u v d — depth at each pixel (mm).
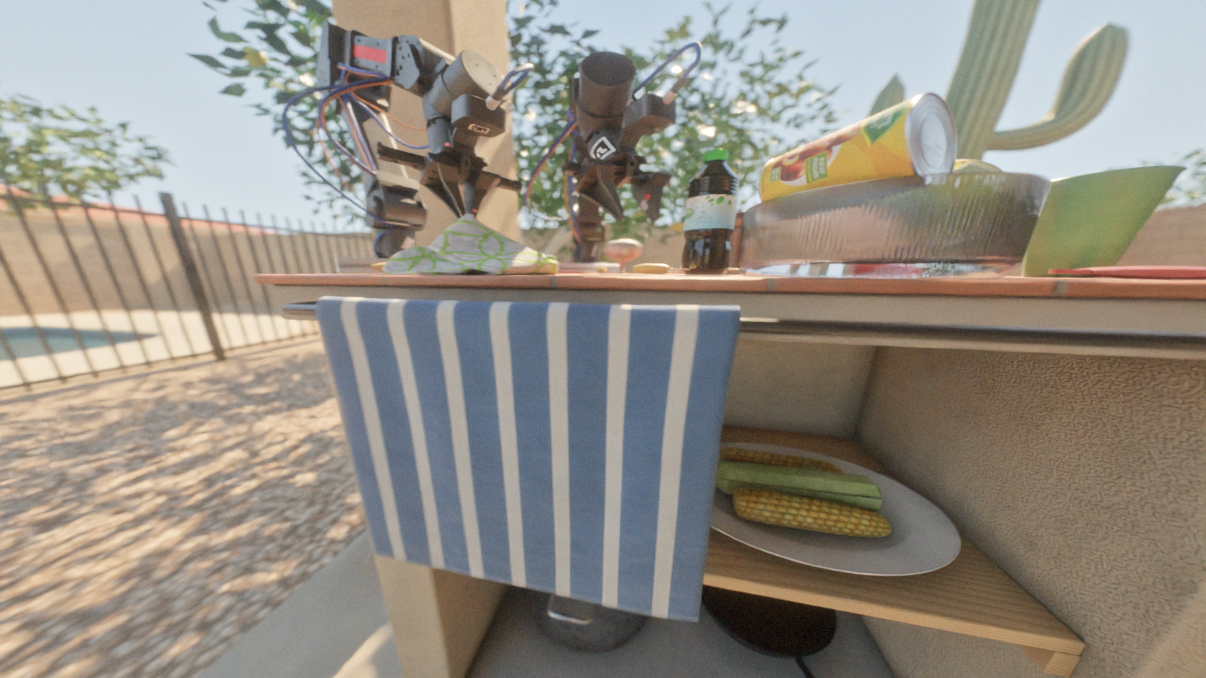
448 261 349
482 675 514
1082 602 303
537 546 262
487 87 346
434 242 347
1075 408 318
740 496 432
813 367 646
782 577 359
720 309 185
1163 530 259
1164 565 257
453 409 239
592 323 198
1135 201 306
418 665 480
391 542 296
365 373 247
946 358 463
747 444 607
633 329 194
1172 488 255
